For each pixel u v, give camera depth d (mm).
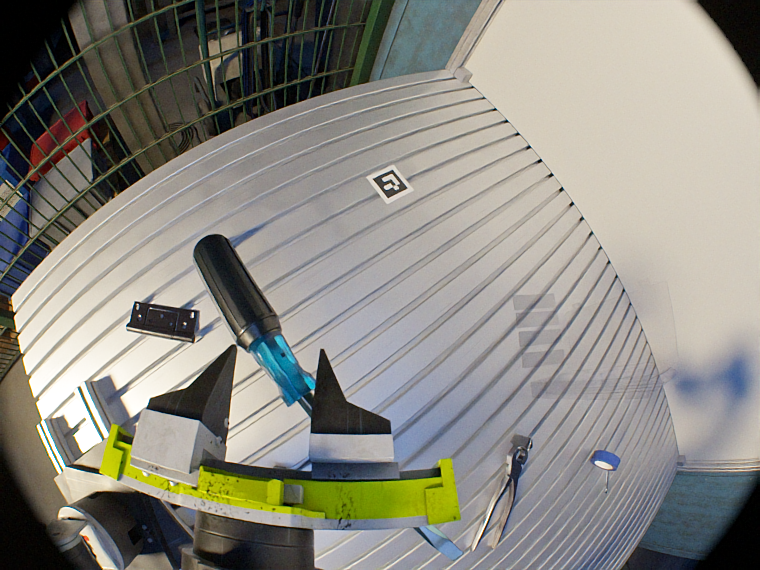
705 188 278
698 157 264
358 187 418
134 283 297
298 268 371
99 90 354
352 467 118
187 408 118
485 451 361
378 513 103
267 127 410
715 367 357
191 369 296
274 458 295
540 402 404
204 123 1076
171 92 1171
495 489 348
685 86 215
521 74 470
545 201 543
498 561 314
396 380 359
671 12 142
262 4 553
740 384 287
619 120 366
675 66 208
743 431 268
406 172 448
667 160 324
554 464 382
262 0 537
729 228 259
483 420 373
